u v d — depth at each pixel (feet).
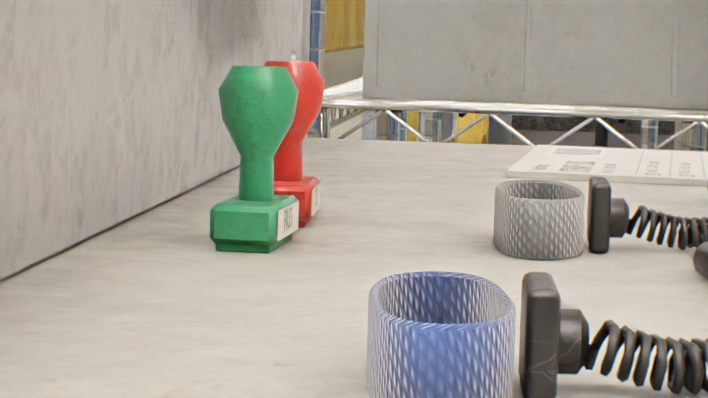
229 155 3.097
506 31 4.494
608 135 22.814
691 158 3.622
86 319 1.609
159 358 1.440
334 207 2.611
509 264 2.058
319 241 2.216
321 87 2.389
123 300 1.721
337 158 3.500
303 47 3.975
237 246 2.092
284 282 1.870
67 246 2.045
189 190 2.786
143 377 1.363
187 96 2.709
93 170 2.152
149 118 2.451
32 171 1.889
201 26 2.798
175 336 1.540
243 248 2.091
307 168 3.254
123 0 2.271
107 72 2.202
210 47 2.881
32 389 1.305
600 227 2.172
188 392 1.315
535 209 2.095
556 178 3.170
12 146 1.813
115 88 2.248
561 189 2.320
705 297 1.847
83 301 1.707
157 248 2.105
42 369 1.379
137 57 2.363
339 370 1.415
